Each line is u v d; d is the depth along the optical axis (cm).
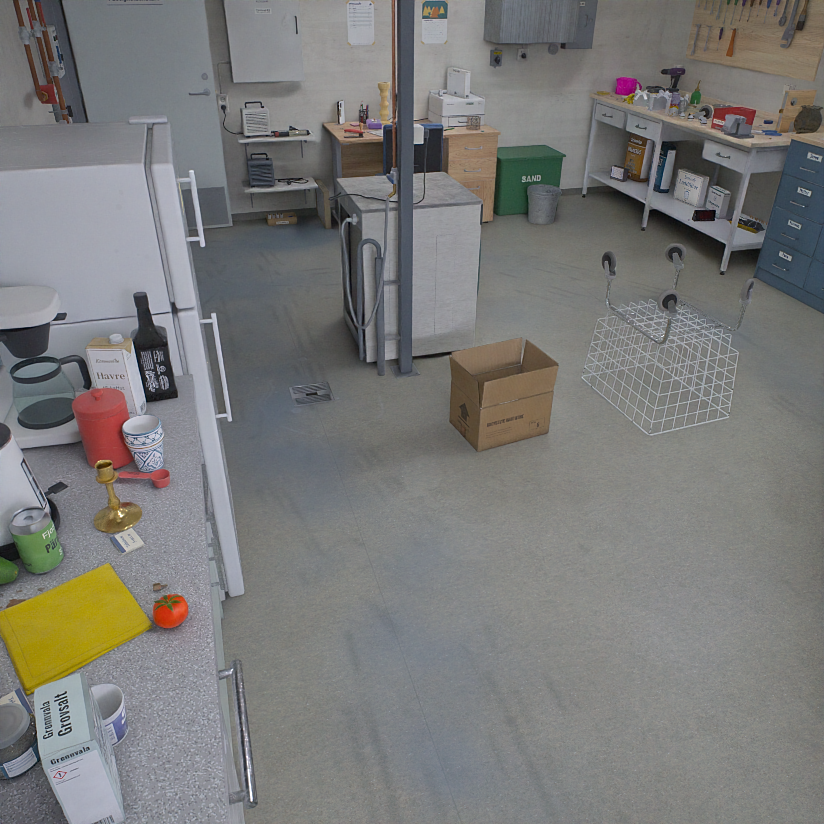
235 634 230.6
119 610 120.4
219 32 525.5
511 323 433.0
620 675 218.8
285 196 600.5
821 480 303.3
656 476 304.5
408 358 373.6
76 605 121.2
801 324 436.2
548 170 609.6
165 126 201.1
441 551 264.2
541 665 221.7
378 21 552.7
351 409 347.6
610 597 245.9
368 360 382.8
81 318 176.5
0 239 162.1
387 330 376.7
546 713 207.5
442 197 358.2
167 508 143.3
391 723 204.2
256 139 542.9
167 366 174.2
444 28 569.1
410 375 375.4
